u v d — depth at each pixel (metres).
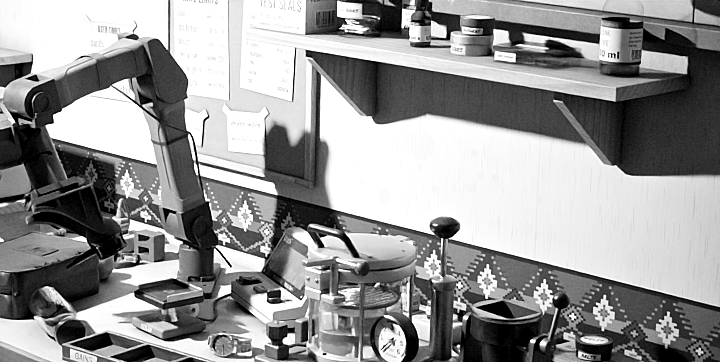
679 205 2.476
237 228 3.162
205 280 3.012
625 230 2.549
